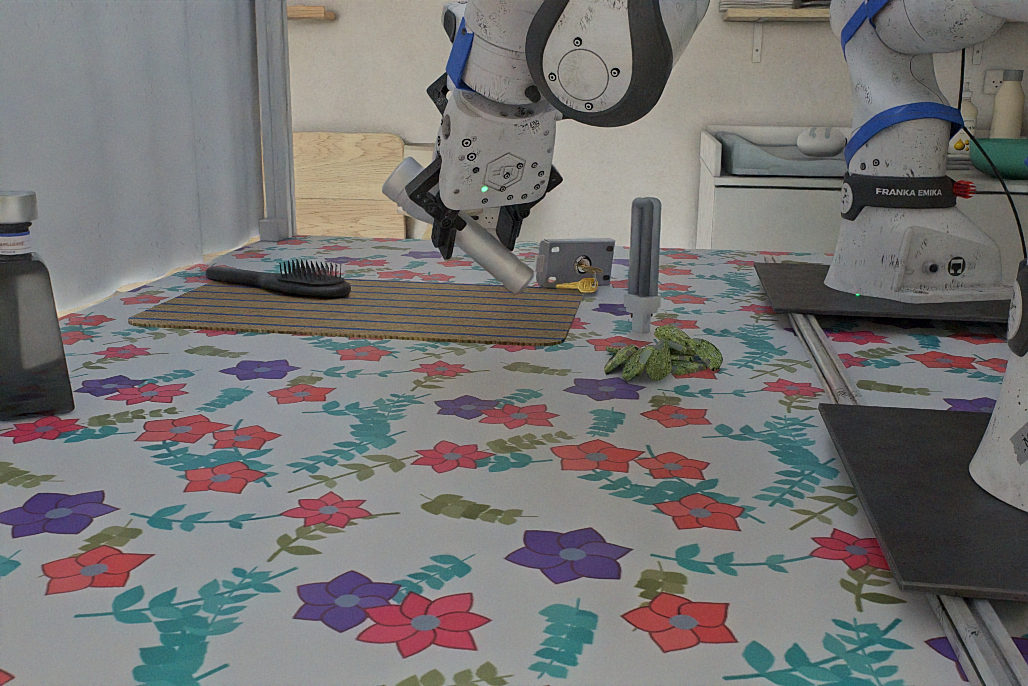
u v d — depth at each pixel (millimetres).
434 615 516
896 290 1157
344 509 642
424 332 1079
